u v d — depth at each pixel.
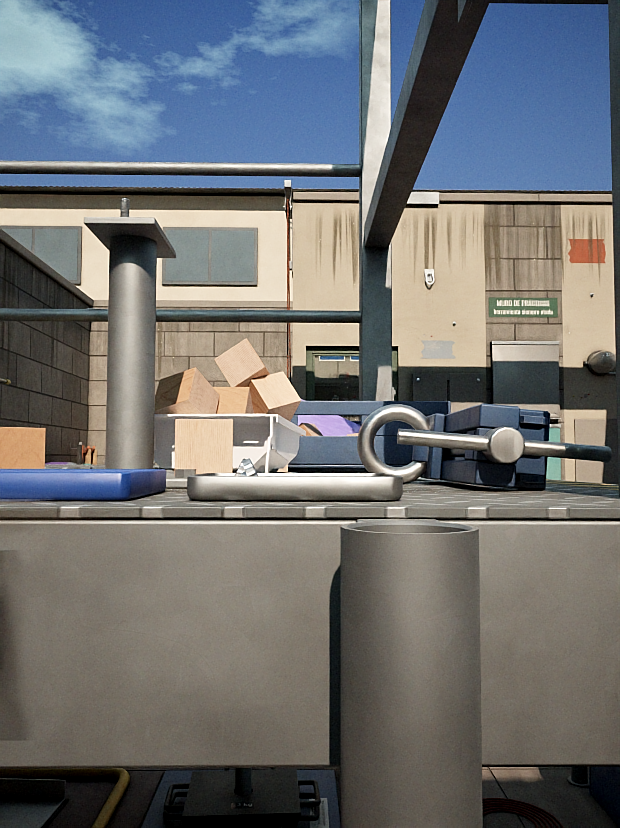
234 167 2.309
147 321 0.612
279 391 0.885
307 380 4.181
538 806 1.946
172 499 0.395
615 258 0.433
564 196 4.218
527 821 1.865
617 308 0.430
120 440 0.598
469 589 0.278
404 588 0.269
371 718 0.272
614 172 0.435
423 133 1.477
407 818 0.264
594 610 0.338
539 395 4.131
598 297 4.206
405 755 0.266
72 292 5.093
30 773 2.096
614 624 0.338
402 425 1.134
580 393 4.170
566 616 0.338
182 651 0.334
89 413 5.518
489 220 4.222
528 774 2.143
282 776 1.959
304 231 4.203
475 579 0.282
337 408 1.134
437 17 1.090
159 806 1.904
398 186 1.763
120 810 1.918
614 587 0.339
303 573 0.337
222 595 0.336
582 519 0.343
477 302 4.193
